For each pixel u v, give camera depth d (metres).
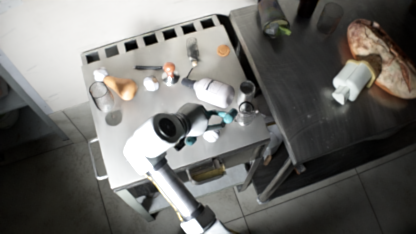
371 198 2.030
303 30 1.287
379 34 1.202
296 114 1.180
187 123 0.914
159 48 1.381
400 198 2.029
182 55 1.372
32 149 2.105
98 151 2.107
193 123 0.931
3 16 1.083
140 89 1.324
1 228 1.943
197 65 1.358
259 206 2.015
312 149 1.142
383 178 2.069
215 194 2.035
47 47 1.303
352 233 1.965
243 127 1.281
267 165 1.917
